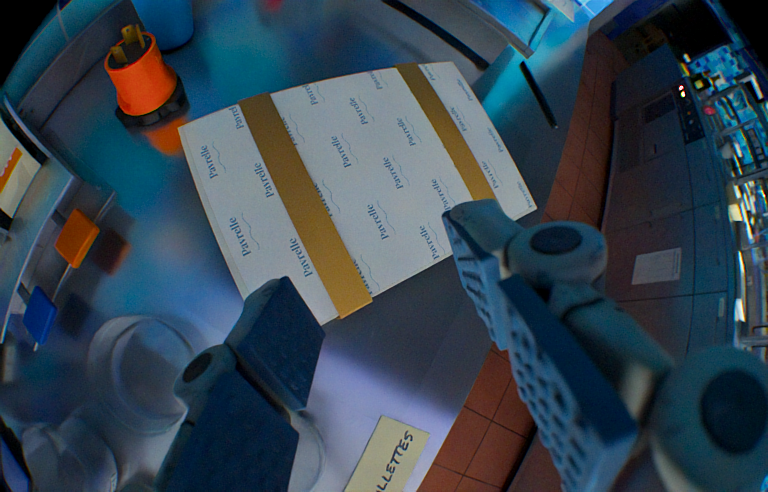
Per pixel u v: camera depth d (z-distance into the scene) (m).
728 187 0.828
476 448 1.261
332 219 0.216
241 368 0.053
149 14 0.149
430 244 0.240
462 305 0.284
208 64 0.226
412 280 0.270
